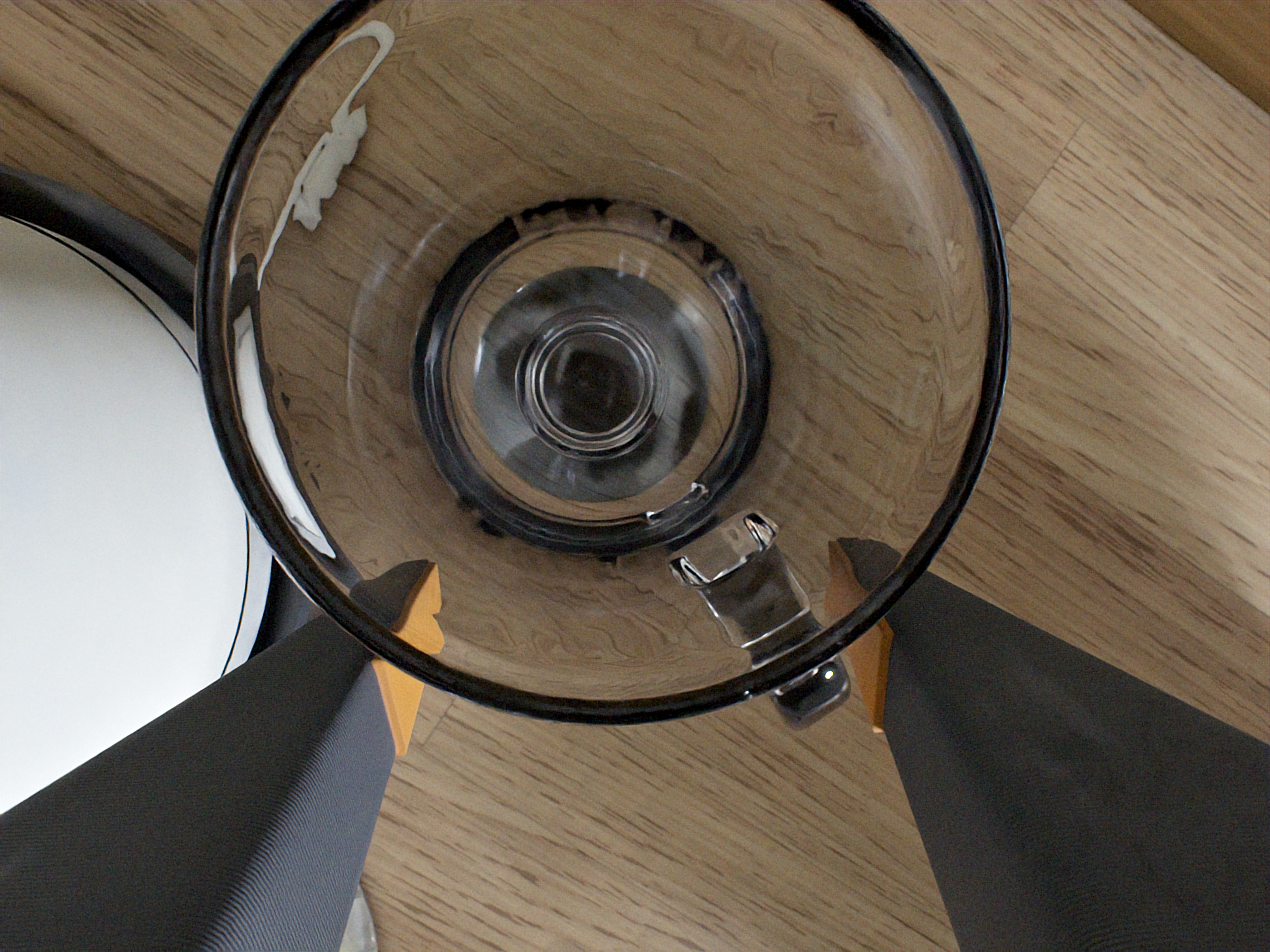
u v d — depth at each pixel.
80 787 0.066
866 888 0.232
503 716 0.223
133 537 0.143
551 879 0.226
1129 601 0.233
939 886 0.072
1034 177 0.225
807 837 0.230
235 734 0.071
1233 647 0.235
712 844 0.228
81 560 0.130
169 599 0.153
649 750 0.226
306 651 0.084
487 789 0.224
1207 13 0.215
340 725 0.074
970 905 0.064
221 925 0.054
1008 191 0.225
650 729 0.226
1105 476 0.230
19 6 0.206
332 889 0.070
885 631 0.082
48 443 0.128
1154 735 0.063
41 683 0.123
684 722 0.226
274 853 0.061
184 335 0.186
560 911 0.227
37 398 0.130
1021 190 0.225
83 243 0.197
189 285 0.191
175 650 0.158
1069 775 0.060
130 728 0.152
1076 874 0.052
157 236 0.190
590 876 0.227
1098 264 0.227
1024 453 0.228
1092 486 0.230
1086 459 0.230
